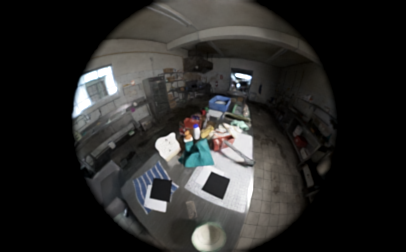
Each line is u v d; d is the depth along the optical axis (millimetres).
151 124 2062
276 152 1359
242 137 724
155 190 312
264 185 841
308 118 1112
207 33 1231
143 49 1235
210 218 219
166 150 495
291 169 909
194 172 447
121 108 1371
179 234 132
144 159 1217
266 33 683
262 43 1274
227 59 4093
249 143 654
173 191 332
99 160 681
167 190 329
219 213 241
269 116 2953
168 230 139
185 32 1255
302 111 1402
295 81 1678
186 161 434
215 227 158
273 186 777
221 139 574
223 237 106
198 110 3114
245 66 3863
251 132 793
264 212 485
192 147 549
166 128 2100
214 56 3979
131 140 1583
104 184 284
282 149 1398
